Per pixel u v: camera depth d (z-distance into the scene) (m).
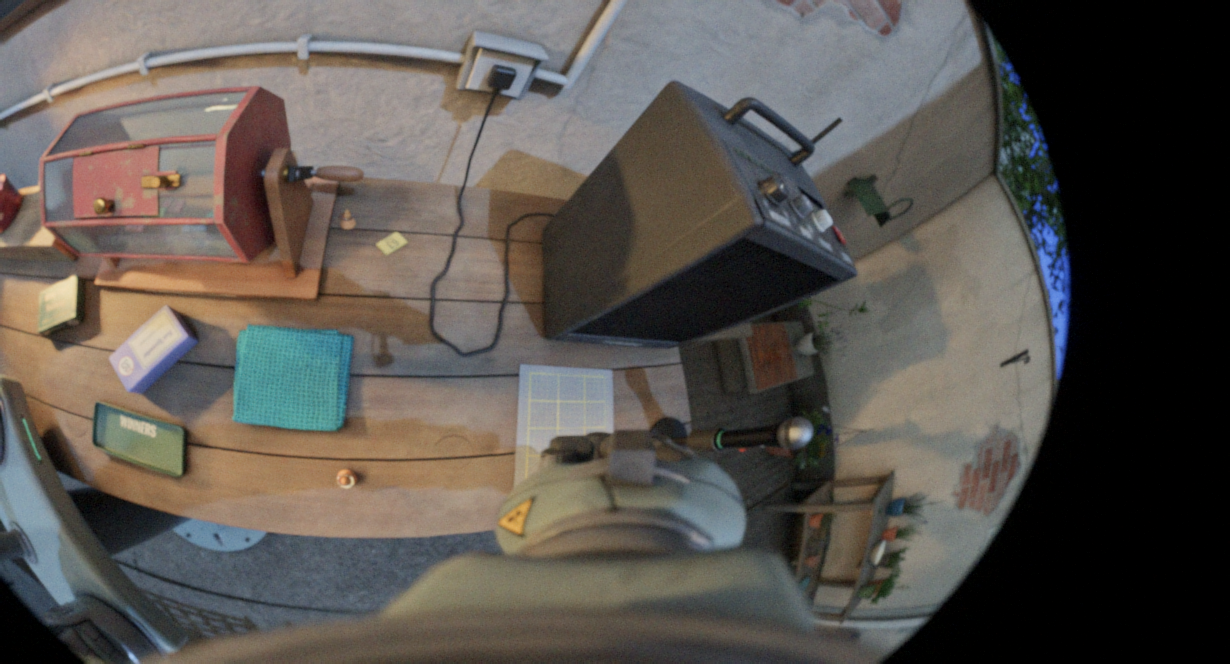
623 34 0.407
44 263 0.344
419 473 0.443
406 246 0.598
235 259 0.364
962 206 0.545
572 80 0.486
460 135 0.638
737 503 0.082
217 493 0.339
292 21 0.344
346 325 0.512
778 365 1.441
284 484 0.381
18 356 0.250
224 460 0.367
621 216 0.411
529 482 0.119
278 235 0.423
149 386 0.367
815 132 0.539
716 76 0.460
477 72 0.448
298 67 0.432
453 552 0.948
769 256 0.277
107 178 0.222
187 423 0.370
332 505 0.387
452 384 0.517
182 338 0.388
